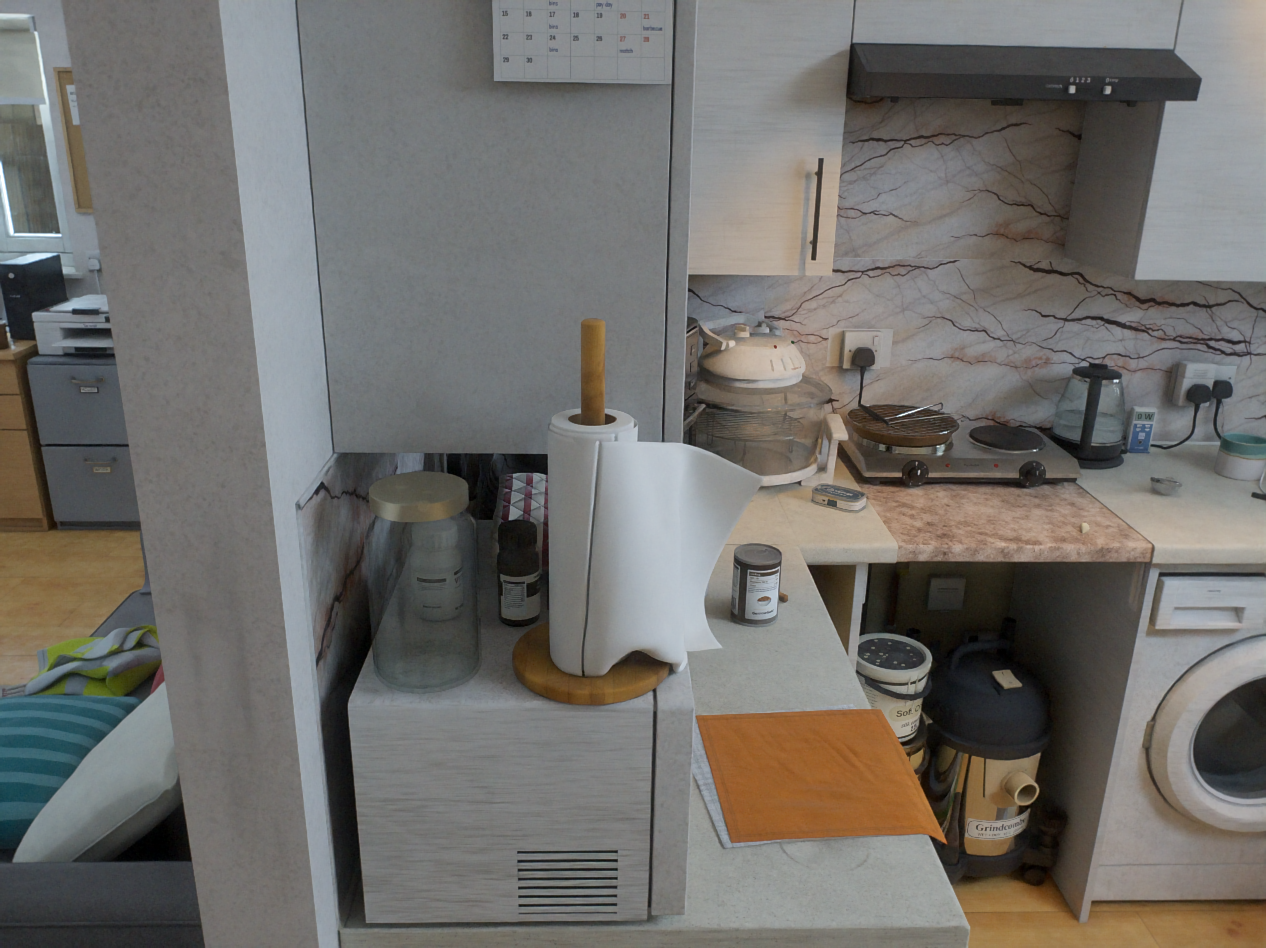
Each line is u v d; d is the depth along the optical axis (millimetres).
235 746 873
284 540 833
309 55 867
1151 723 2160
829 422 2245
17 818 1760
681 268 937
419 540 1044
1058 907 2326
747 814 1181
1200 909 2328
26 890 1486
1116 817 2242
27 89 4225
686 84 885
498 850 982
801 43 1902
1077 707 2296
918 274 2380
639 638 926
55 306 4117
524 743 944
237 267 741
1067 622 2347
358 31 862
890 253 2362
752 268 2037
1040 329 2432
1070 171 2314
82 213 4343
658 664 968
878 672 2133
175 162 716
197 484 794
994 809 2283
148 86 699
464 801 963
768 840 1140
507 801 964
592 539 910
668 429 988
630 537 907
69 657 2316
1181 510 2116
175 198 724
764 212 2002
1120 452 2438
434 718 932
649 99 887
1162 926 2278
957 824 2269
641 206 917
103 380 4012
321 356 943
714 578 1775
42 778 1822
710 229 2009
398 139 892
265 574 821
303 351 885
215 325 754
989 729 2221
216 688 854
